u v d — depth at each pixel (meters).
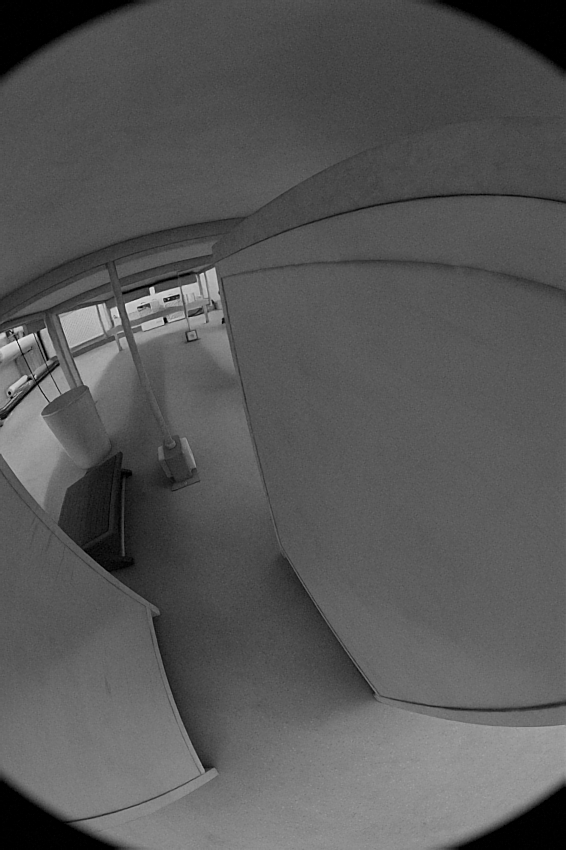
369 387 0.095
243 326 0.220
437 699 0.096
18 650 0.080
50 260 0.302
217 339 2.308
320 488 0.183
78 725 0.070
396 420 0.087
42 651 0.108
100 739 0.074
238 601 0.468
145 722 0.154
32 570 0.166
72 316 3.223
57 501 0.737
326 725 0.235
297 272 0.109
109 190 0.173
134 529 0.640
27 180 0.067
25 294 0.355
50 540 0.226
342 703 0.269
